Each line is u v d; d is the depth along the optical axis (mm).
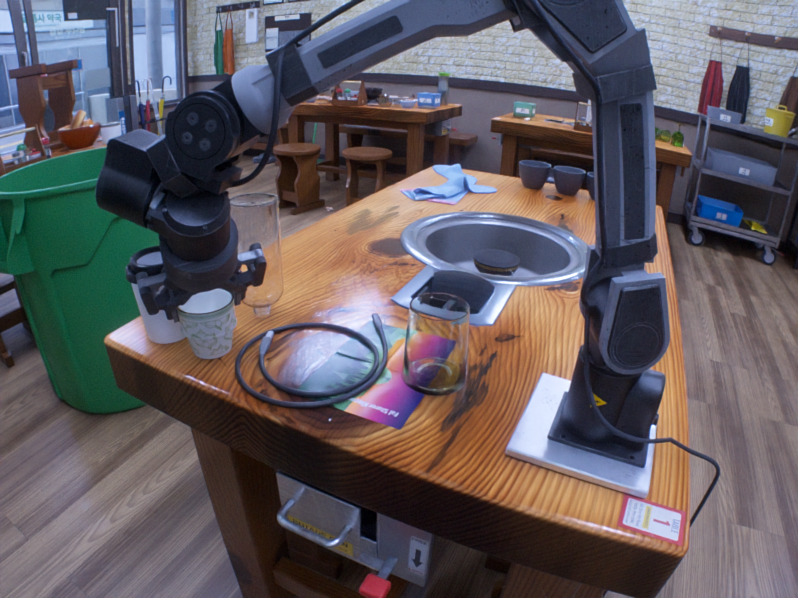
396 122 3243
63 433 1402
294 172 3497
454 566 1098
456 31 309
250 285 570
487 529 430
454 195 1234
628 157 333
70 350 1350
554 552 406
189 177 370
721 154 2865
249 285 569
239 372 552
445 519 449
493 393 542
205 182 371
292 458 514
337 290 753
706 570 1024
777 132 2705
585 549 389
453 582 1058
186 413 578
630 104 315
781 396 1654
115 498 1205
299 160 3240
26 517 1091
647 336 379
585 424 445
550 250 1022
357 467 471
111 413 1513
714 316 2253
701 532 1133
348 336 639
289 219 3286
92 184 1157
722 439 1460
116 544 1073
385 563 514
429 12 301
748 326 2169
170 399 583
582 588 730
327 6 4162
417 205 1157
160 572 1023
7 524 1059
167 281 475
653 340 380
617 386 416
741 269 2860
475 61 3838
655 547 357
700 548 1087
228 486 751
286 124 4498
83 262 1239
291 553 1079
